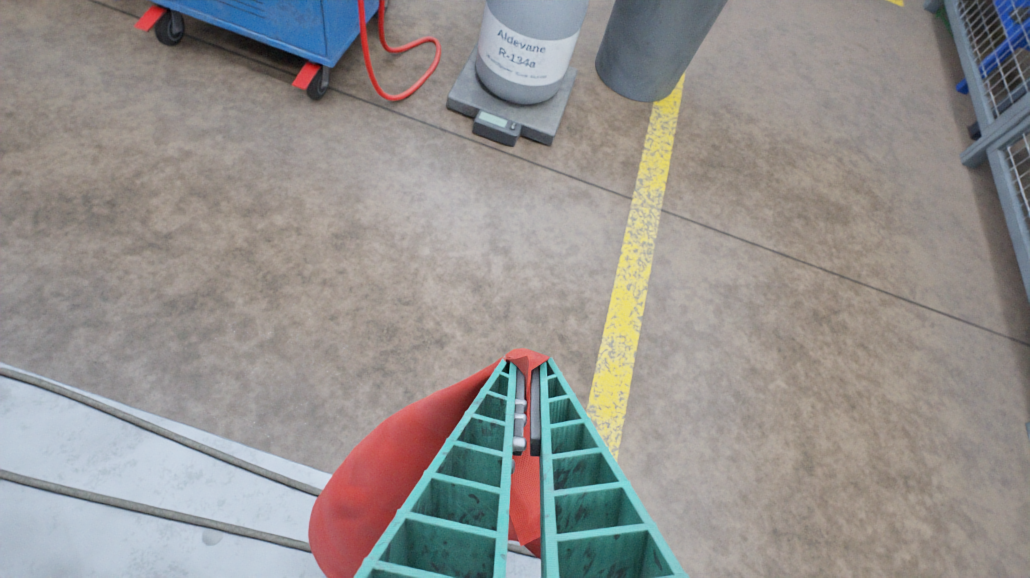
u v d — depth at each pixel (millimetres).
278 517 388
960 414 1354
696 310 1340
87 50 1338
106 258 1092
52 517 360
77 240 1097
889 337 1430
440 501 94
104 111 1262
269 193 1247
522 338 1201
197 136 1282
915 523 1181
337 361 1088
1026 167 1977
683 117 1701
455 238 1294
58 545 354
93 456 382
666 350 1264
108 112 1263
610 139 1580
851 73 2041
